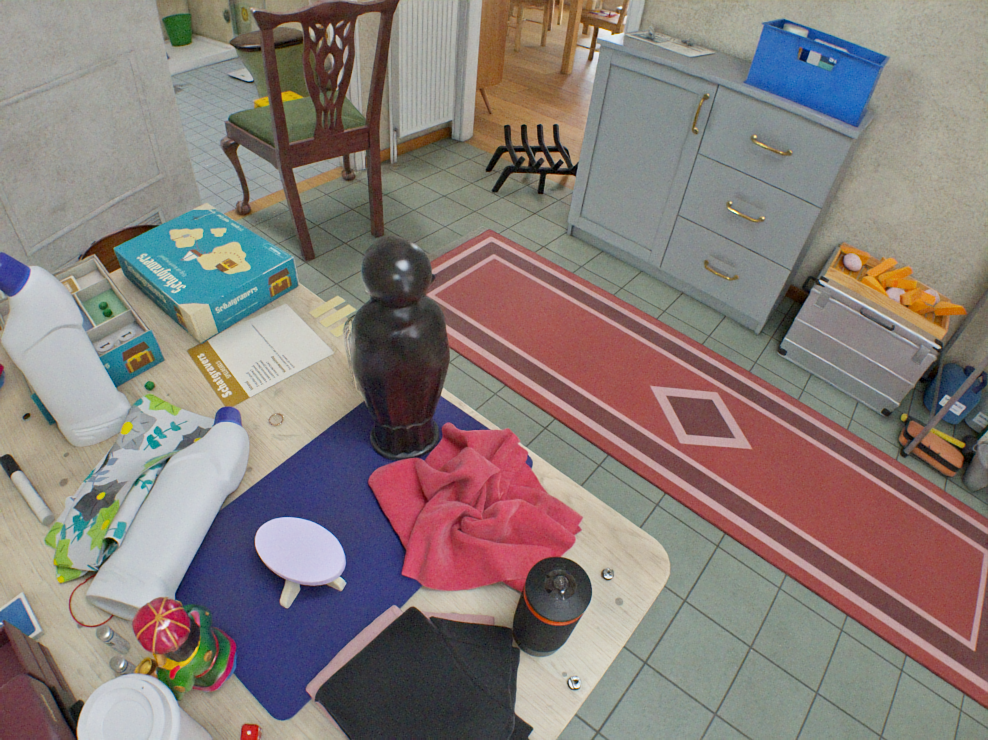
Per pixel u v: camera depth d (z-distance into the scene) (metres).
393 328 0.530
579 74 4.276
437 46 2.585
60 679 0.439
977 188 1.592
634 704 1.145
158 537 0.513
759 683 1.185
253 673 0.485
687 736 1.097
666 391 1.831
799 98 1.572
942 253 1.784
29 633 0.467
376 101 1.977
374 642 0.501
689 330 2.076
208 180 2.595
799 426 1.770
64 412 0.594
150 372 0.741
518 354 1.893
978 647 1.235
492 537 0.593
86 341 0.576
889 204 1.837
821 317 1.832
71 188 1.562
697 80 1.718
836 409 1.849
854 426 1.798
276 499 0.621
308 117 2.030
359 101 2.504
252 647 0.503
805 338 1.915
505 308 2.059
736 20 1.852
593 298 2.150
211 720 0.452
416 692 0.473
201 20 4.203
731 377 1.907
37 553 0.535
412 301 0.514
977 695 1.142
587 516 0.648
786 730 1.106
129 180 1.757
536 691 0.505
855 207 1.931
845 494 1.585
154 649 0.378
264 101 2.934
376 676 0.478
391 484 0.634
